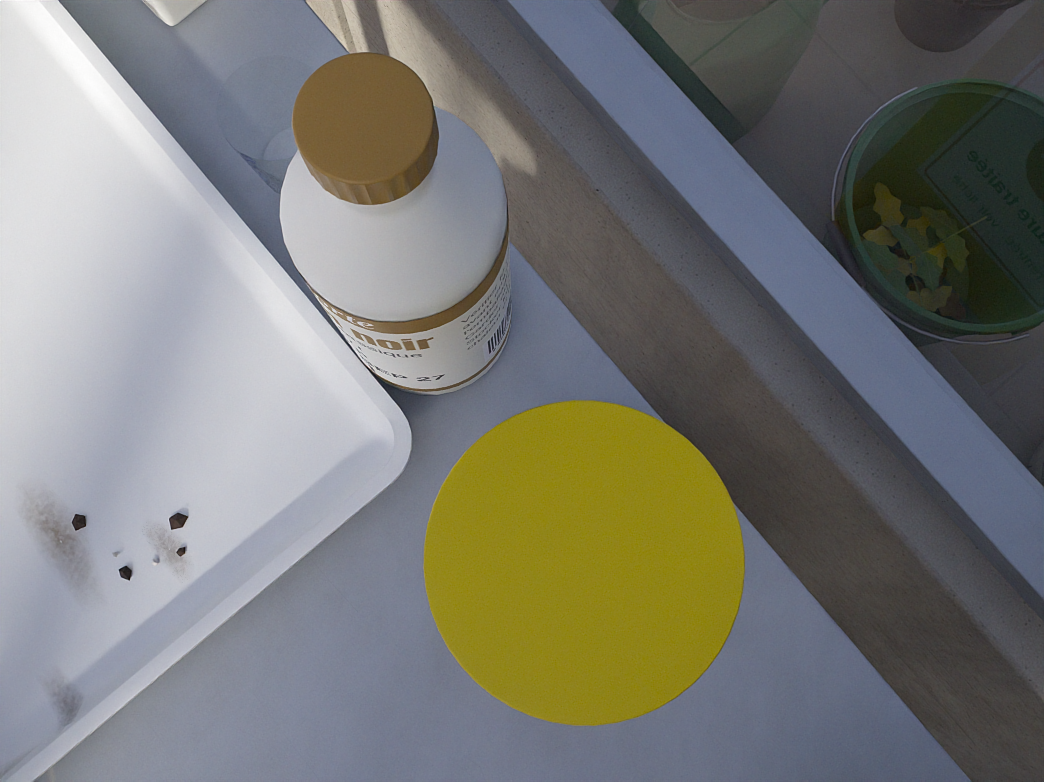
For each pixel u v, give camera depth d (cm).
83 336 54.5
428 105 31.3
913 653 107.7
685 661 40.1
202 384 54.0
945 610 89.9
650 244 92.3
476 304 40.7
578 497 41.3
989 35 145.0
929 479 85.9
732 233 88.8
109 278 55.1
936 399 86.1
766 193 89.5
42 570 52.3
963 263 130.8
